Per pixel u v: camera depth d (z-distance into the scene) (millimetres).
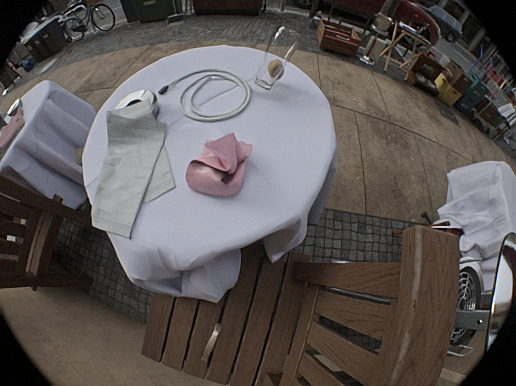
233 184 278
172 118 369
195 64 450
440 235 155
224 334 461
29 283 387
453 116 1655
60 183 633
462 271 271
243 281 526
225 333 462
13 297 288
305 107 392
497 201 385
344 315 287
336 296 335
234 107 384
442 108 1677
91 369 274
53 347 249
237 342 452
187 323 466
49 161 517
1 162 312
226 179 301
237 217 293
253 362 427
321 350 294
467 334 187
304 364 315
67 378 179
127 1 1892
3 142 312
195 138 349
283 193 311
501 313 84
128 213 282
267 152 343
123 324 670
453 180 711
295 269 530
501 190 367
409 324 122
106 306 774
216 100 391
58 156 539
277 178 323
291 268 545
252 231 285
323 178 327
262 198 307
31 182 452
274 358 434
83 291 800
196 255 270
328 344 285
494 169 436
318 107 392
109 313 712
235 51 473
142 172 314
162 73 436
